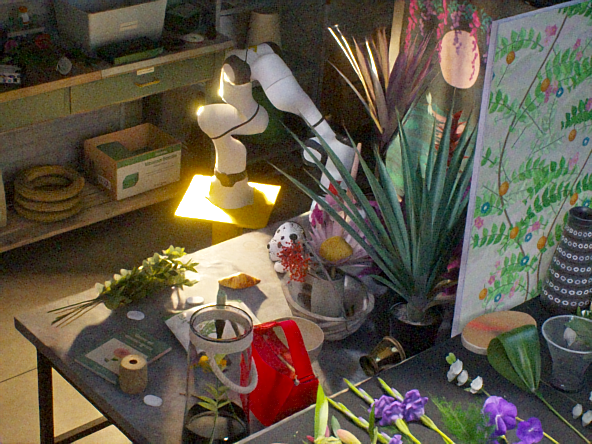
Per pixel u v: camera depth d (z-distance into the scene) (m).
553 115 3.264
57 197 5.045
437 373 3.114
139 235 5.381
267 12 5.745
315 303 3.665
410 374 3.103
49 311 3.589
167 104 5.900
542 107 3.213
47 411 3.788
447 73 4.088
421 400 2.925
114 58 4.789
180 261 3.863
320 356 3.561
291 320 3.179
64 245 5.258
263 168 6.053
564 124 3.318
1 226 5.025
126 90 4.927
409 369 3.121
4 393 4.319
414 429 2.904
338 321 3.500
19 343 4.594
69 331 3.582
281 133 6.007
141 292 3.746
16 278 4.996
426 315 3.577
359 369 3.517
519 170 3.256
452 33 4.012
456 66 4.058
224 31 5.512
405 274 3.355
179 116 5.985
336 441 2.760
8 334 4.640
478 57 3.961
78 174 5.202
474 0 3.914
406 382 3.070
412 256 3.462
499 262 3.368
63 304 3.707
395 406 2.899
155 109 5.725
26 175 5.173
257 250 4.080
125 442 4.129
